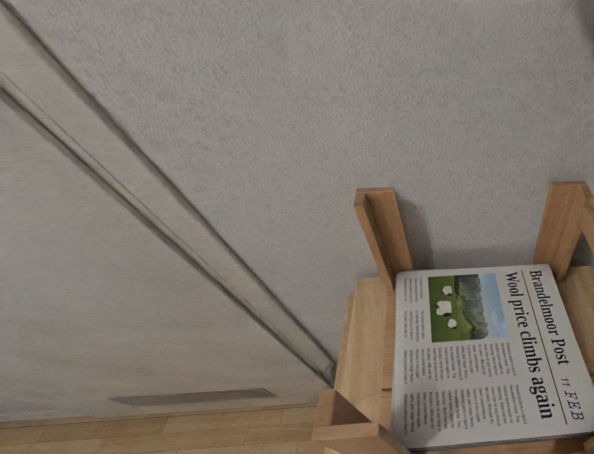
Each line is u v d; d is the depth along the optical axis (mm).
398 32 324
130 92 350
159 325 687
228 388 1010
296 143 410
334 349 895
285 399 1135
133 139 390
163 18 302
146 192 437
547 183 489
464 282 534
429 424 397
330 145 415
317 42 326
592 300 576
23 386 886
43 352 743
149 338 728
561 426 397
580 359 452
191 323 690
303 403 1194
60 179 401
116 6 293
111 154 391
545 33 334
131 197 442
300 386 1043
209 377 930
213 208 481
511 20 323
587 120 414
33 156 375
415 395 419
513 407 410
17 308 604
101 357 784
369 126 399
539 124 413
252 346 796
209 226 508
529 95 383
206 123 382
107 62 326
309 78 352
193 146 403
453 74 359
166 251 514
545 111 400
